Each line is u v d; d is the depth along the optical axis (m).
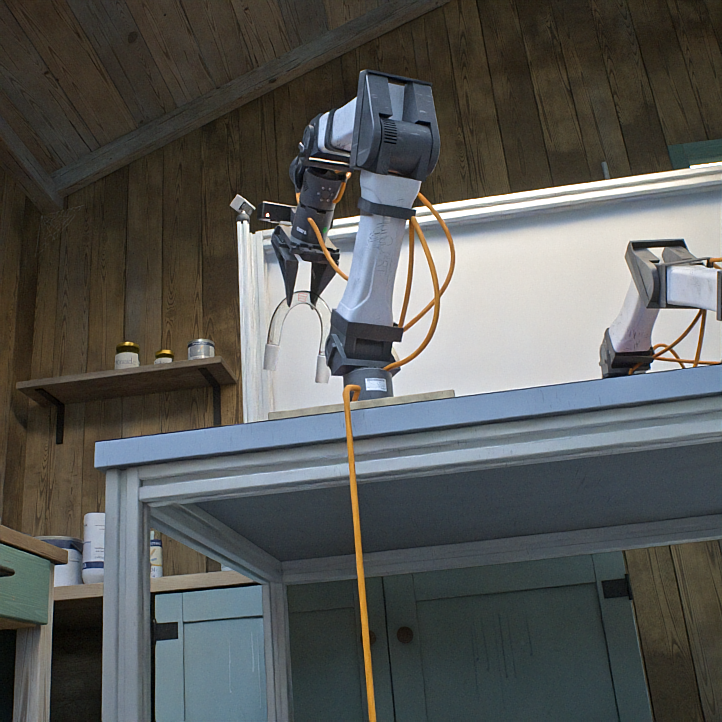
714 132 2.612
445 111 2.772
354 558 1.643
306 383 1.843
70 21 2.387
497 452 0.936
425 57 2.863
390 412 0.961
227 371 2.434
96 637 2.299
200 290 2.655
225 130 2.865
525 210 1.880
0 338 2.465
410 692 1.657
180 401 2.529
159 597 1.790
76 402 2.566
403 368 1.821
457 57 2.845
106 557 0.961
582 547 1.586
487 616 1.694
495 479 1.187
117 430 2.523
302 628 1.734
